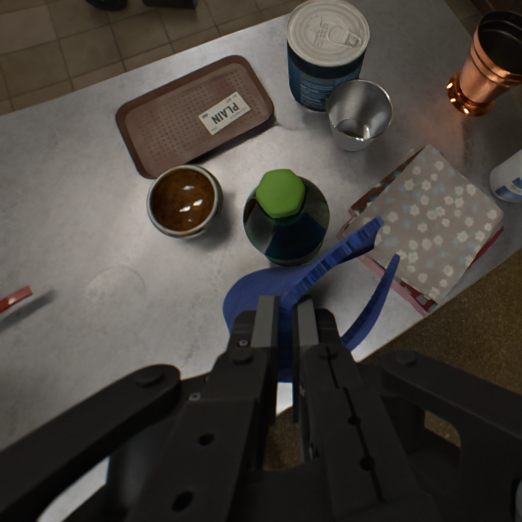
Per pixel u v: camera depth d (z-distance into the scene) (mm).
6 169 373
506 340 1319
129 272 363
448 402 73
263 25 514
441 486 72
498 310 1358
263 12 1651
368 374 89
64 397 314
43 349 323
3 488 52
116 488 66
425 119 510
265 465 1025
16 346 321
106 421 62
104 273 357
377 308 268
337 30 405
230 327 256
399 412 80
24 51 1347
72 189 380
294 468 57
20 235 353
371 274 418
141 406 65
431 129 506
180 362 342
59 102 412
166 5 1526
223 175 425
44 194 372
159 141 420
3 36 1352
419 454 80
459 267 419
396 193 448
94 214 376
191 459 50
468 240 437
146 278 364
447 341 1278
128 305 351
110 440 60
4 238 349
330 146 467
